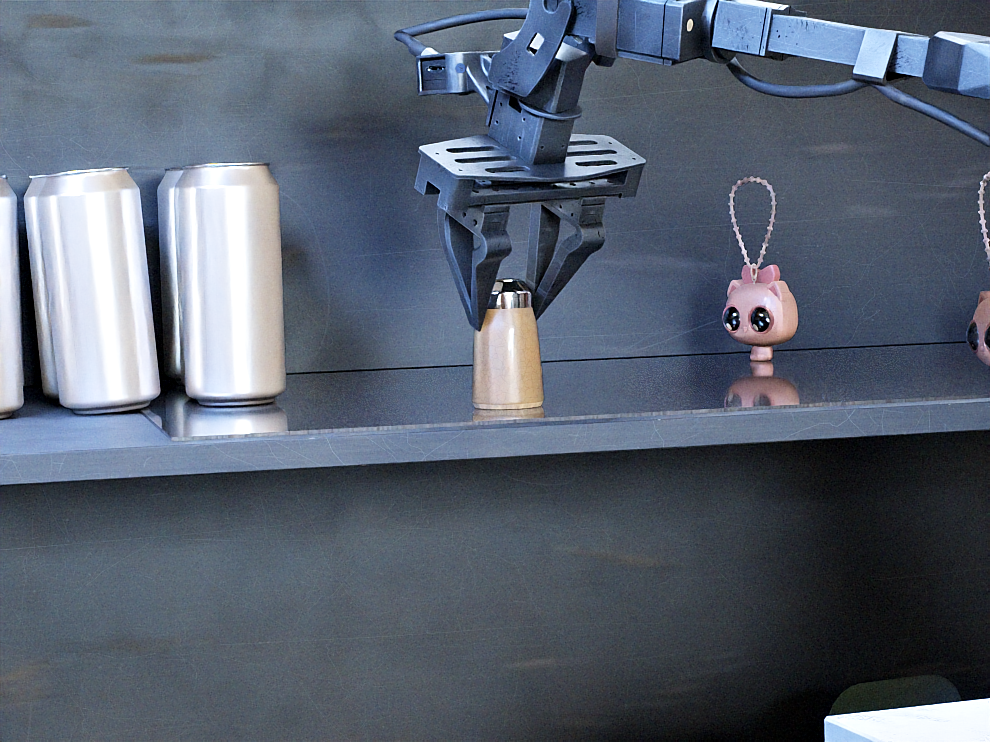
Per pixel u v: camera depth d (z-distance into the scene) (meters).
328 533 1.903
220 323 1.588
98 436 1.456
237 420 1.505
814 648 2.004
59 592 1.857
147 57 1.845
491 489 1.931
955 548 2.027
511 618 1.942
